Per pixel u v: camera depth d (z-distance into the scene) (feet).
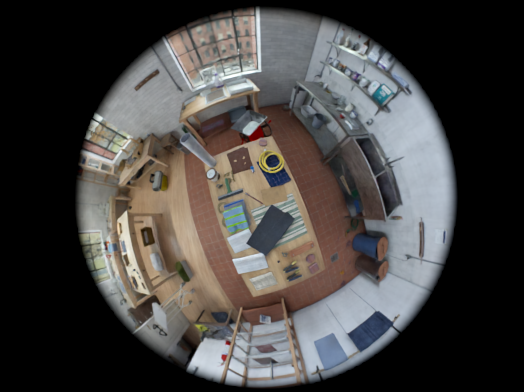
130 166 3.392
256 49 2.279
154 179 4.561
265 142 2.931
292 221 2.594
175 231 5.185
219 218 2.626
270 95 5.700
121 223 2.431
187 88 2.952
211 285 4.694
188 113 3.337
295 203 2.697
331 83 3.173
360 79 1.729
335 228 5.309
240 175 2.806
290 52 2.425
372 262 3.684
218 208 2.666
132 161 3.224
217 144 6.087
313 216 5.422
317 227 5.328
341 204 5.528
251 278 2.352
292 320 3.589
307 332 2.531
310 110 5.638
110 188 3.414
